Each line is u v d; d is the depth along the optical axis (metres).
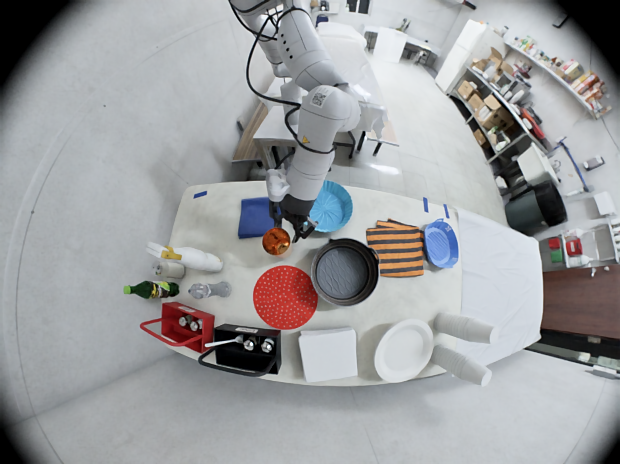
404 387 0.557
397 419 0.361
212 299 0.493
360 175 1.391
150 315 0.488
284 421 0.371
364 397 0.520
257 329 0.462
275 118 0.633
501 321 0.465
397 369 0.403
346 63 0.793
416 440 0.248
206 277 0.505
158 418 0.214
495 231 0.534
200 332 0.428
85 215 0.198
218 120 0.729
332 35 1.078
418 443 0.235
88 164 0.165
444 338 0.469
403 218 0.541
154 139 0.375
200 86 0.461
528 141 0.883
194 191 0.561
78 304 0.180
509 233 0.531
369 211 0.544
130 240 0.389
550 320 0.581
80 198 0.171
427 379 0.585
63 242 0.139
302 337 0.425
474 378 0.248
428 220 0.542
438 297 0.495
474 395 0.355
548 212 0.700
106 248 0.287
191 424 0.252
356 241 0.466
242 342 0.449
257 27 0.112
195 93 0.458
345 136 1.480
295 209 0.319
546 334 0.580
